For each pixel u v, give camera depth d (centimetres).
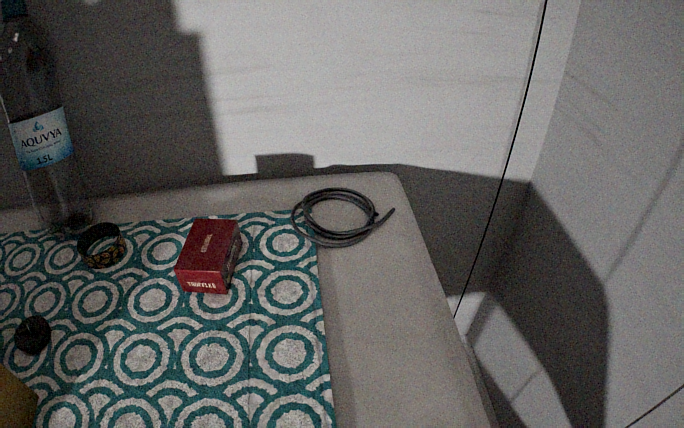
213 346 38.6
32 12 38.6
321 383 35.8
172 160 58.5
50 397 32.3
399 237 51.2
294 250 48.8
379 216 54.1
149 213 54.6
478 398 35.3
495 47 51.9
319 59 51.0
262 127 57.0
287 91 53.6
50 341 37.3
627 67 41.4
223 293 43.4
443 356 38.3
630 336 45.1
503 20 49.1
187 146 57.2
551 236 65.2
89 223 53.0
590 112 50.9
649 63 37.4
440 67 53.6
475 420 33.1
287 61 50.6
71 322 39.6
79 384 33.9
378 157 63.2
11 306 40.4
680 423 33.8
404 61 52.5
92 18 41.5
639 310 43.5
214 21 45.3
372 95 55.7
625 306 46.4
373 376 36.8
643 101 39.8
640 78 39.5
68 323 39.4
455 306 96.2
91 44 43.9
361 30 48.8
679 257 36.5
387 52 51.3
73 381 34.1
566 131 57.6
